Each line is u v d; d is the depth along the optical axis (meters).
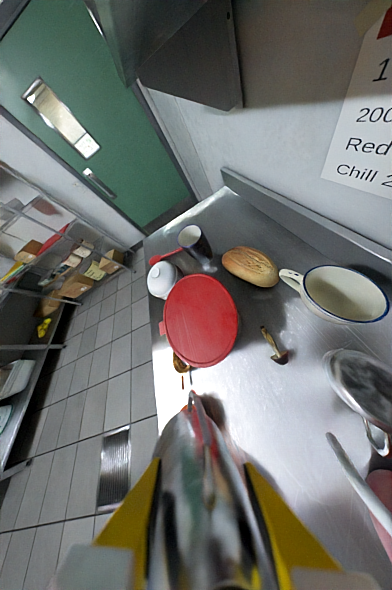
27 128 1.080
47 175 1.307
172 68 0.256
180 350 0.270
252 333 0.311
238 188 0.549
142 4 0.111
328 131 0.205
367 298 0.218
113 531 0.059
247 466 0.086
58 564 0.800
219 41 0.249
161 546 0.069
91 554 0.051
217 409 0.272
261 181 0.427
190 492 0.079
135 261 2.124
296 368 0.252
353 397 0.169
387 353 0.216
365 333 0.236
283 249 0.378
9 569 0.892
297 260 0.347
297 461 0.203
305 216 0.309
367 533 0.159
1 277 1.950
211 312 0.281
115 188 1.552
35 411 1.485
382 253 0.216
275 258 0.375
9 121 1.024
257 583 0.059
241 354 0.300
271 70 0.227
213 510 0.072
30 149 1.159
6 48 0.838
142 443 0.913
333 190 0.247
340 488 0.179
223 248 0.477
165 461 0.098
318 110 0.201
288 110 0.239
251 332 0.313
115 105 1.119
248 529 0.071
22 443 1.349
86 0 0.800
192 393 0.115
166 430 0.119
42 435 1.292
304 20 0.165
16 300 2.088
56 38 0.859
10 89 0.939
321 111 0.199
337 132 0.192
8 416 1.311
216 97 0.301
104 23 0.129
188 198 1.891
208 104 0.305
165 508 0.078
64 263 1.610
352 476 0.124
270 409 0.241
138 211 1.823
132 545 0.055
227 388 0.282
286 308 0.306
